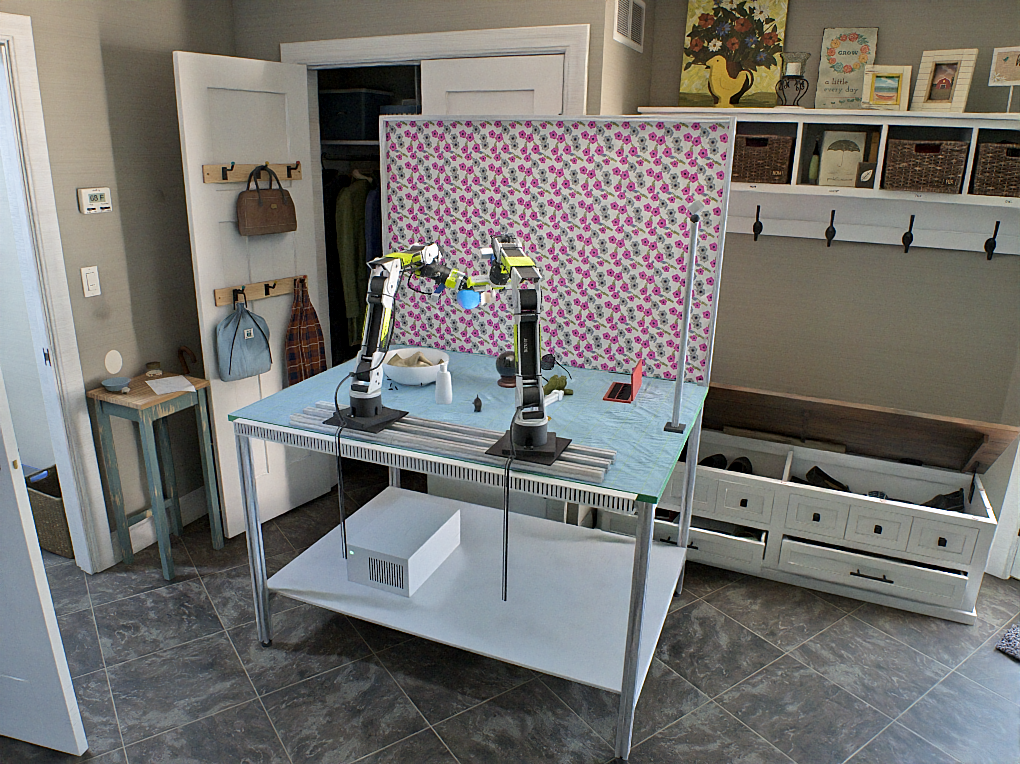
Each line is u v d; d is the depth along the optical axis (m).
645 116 2.423
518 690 2.352
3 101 2.348
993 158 2.402
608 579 2.580
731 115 2.727
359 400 2.089
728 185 2.385
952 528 2.643
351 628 2.643
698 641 2.606
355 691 2.330
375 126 3.731
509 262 1.955
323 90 3.644
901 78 2.589
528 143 2.632
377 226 3.430
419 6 2.766
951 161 2.439
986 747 2.105
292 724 2.182
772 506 2.932
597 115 2.483
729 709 2.277
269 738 2.124
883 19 2.709
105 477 2.917
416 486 3.785
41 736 2.019
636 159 2.505
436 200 2.841
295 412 2.280
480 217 2.794
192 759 2.034
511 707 2.278
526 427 1.902
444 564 2.656
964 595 2.687
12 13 2.292
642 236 2.572
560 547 2.786
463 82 2.780
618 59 2.692
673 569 2.648
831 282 3.062
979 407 2.945
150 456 2.728
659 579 2.584
